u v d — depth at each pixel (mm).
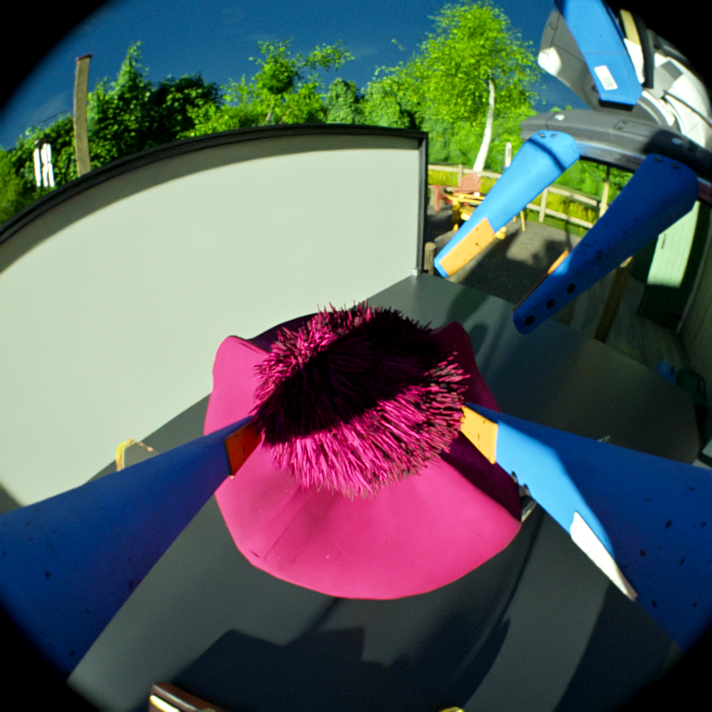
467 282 2938
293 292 822
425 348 99
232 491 122
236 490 121
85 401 447
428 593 365
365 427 84
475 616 321
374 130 725
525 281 3010
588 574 325
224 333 701
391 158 864
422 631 313
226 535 442
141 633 242
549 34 72
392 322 105
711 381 1224
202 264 580
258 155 550
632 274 3471
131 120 17315
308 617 336
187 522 50
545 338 878
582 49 53
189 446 66
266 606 345
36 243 256
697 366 1555
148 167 382
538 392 695
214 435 77
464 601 346
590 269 73
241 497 116
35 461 340
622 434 552
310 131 582
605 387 686
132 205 396
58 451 399
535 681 191
